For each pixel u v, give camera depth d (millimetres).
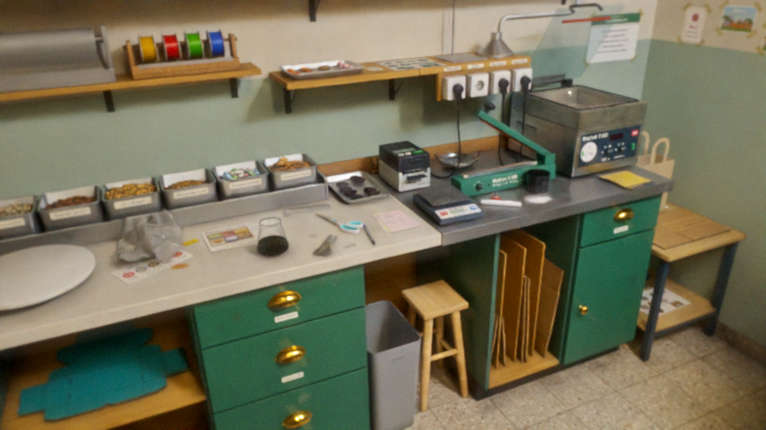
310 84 1896
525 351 2385
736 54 2396
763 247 2449
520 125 2445
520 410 2321
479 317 2217
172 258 1710
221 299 1626
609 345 2492
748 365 2540
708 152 2599
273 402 1841
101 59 1829
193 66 1821
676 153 2754
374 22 2159
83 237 1796
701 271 2752
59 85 1679
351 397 1975
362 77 1963
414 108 2368
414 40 2255
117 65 1855
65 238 1774
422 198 2000
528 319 2305
